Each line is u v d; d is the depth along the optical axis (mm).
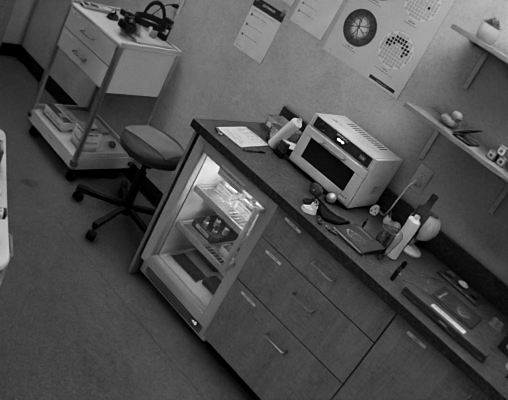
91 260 2969
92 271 2904
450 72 2551
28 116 3617
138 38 3221
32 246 2839
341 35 2856
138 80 3308
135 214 3279
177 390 2520
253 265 2532
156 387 2479
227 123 2789
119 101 3824
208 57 3360
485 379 1942
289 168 2680
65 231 3059
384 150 2649
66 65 4148
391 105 2729
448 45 2547
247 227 2497
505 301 2444
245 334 2580
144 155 3005
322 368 2357
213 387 2634
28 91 4144
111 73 3141
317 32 2932
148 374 2519
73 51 3261
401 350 2151
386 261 2349
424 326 2067
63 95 4176
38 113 3572
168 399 2454
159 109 3610
